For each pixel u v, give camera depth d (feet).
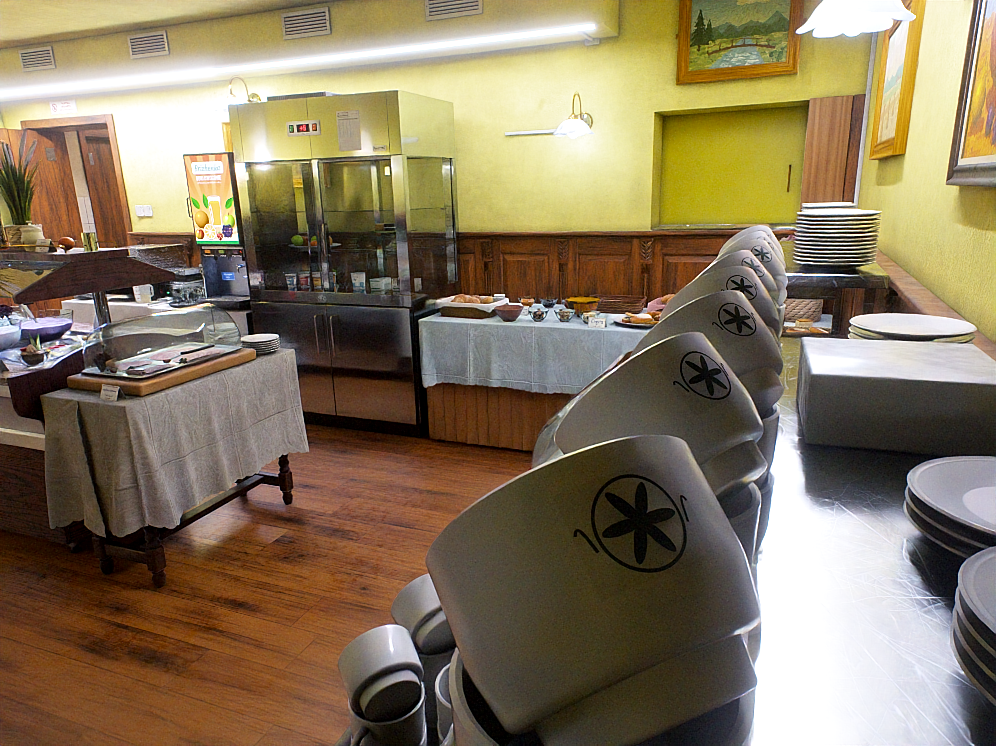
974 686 1.110
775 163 13.003
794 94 11.735
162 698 6.849
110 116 17.704
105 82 16.051
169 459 8.467
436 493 11.221
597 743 0.508
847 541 1.553
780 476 1.900
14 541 10.113
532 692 0.516
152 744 6.287
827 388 2.063
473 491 11.254
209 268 15.087
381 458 12.770
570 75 13.076
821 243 6.024
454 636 0.597
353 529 10.108
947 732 1.020
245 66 14.469
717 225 13.498
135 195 18.115
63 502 8.486
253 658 7.378
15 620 8.216
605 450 0.558
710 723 0.700
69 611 8.349
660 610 0.501
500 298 13.396
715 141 13.308
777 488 1.827
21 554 9.734
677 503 0.551
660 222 14.077
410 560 9.211
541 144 13.615
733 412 0.908
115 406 7.919
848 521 1.642
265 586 8.716
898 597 1.343
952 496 1.527
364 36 13.243
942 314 4.375
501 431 12.870
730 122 13.126
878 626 1.259
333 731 6.349
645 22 12.351
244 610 8.230
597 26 11.758
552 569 0.518
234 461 9.434
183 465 8.608
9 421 9.122
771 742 1.007
